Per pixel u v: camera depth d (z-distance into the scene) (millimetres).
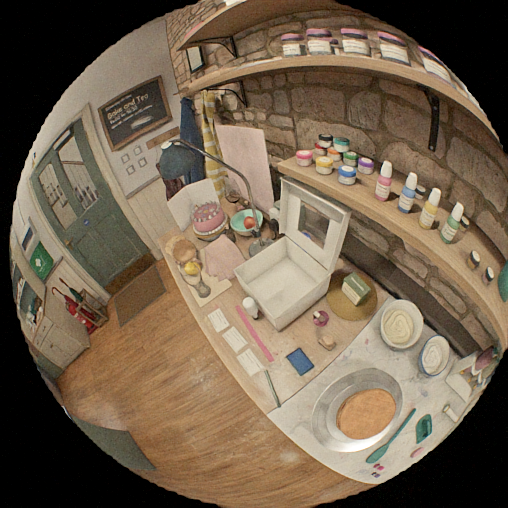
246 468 720
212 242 910
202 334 1569
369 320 607
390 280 641
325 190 438
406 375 436
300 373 526
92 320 1542
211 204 965
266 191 874
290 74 499
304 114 613
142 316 1736
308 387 500
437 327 485
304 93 537
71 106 486
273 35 374
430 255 277
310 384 506
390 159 457
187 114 1202
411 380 416
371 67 156
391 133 402
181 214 1018
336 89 433
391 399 296
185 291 799
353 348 556
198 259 903
